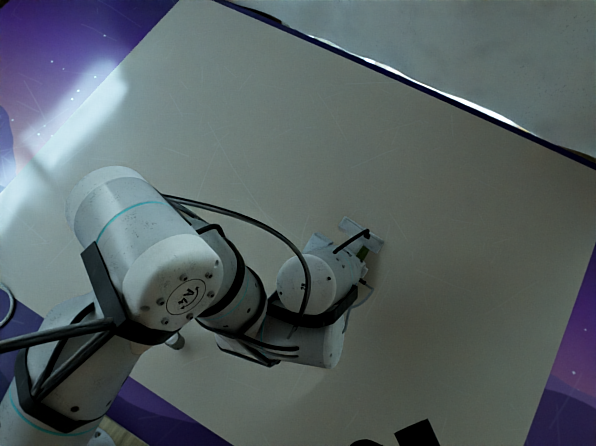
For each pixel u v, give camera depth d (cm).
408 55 126.0
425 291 107.4
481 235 112.8
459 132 124.5
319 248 89.4
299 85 130.9
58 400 46.8
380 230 113.4
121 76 132.5
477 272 109.1
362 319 104.9
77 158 121.9
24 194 117.8
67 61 135.2
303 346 77.3
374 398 98.3
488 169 120.0
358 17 123.6
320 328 76.9
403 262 110.2
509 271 109.1
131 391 99.2
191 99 129.2
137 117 126.9
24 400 46.0
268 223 114.3
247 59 134.7
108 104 128.7
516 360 101.1
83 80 132.3
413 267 109.7
